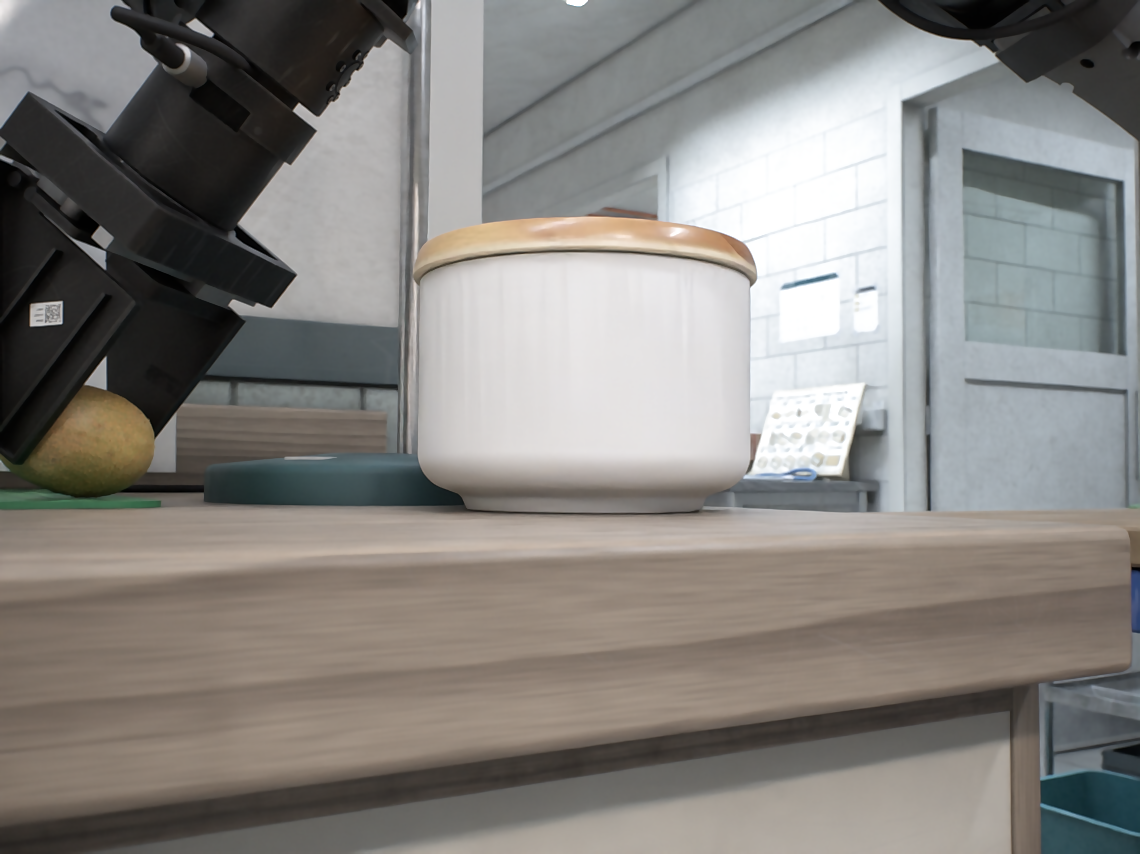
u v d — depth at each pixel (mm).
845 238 3580
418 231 523
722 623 220
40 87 539
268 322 770
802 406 3639
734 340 359
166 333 438
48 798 158
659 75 4580
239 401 762
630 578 209
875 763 280
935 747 292
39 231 383
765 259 3935
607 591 207
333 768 179
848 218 3570
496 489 348
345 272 808
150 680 165
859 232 3525
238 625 172
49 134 364
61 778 159
